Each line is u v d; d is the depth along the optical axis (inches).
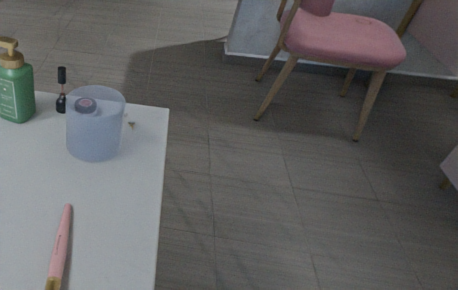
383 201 57.82
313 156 65.52
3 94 24.55
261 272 47.95
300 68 87.95
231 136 69.32
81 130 25.38
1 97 24.81
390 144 68.58
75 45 96.90
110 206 20.32
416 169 63.57
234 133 70.04
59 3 119.86
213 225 53.58
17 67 23.61
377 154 66.33
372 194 58.87
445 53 63.62
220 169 62.48
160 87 81.99
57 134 24.99
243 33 86.03
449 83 83.23
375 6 77.20
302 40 62.35
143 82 83.47
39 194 20.87
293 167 63.24
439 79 83.14
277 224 53.92
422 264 49.40
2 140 24.38
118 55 93.19
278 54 87.38
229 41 89.01
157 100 78.01
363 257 50.01
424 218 55.39
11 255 17.86
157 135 25.15
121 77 84.93
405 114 76.15
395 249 51.10
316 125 72.55
